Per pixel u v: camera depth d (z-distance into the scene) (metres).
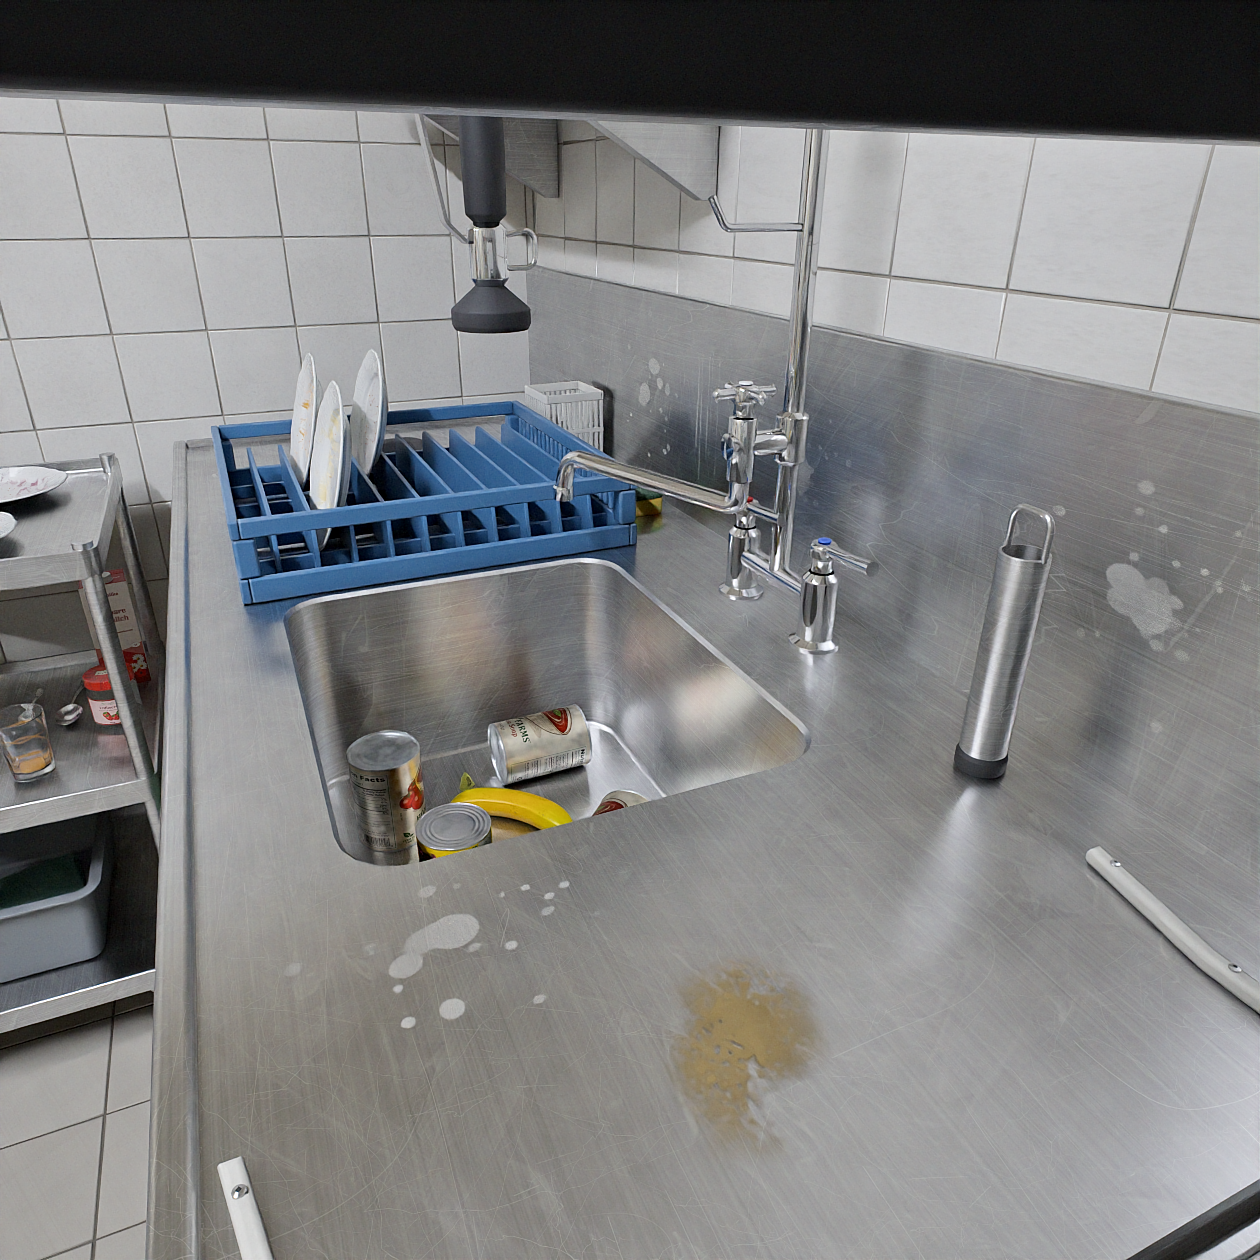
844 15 0.105
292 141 1.554
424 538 1.138
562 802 1.106
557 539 1.158
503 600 1.143
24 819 1.255
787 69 0.105
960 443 0.806
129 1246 1.222
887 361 0.875
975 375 0.776
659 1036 0.503
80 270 1.505
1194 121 0.132
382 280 1.700
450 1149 0.443
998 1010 0.521
